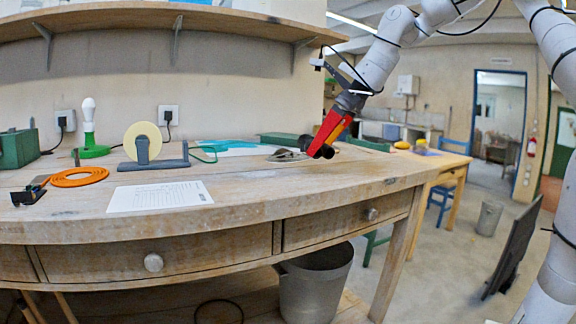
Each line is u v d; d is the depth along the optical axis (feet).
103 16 1.882
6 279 0.651
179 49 2.884
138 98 2.755
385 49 1.476
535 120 7.593
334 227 1.853
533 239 5.096
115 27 2.309
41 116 2.058
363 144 5.132
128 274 1.126
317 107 4.166
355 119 16.873
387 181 1.875
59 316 1.909
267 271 4.068
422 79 13.719
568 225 0.450
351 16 9.485
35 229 0.718
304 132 4.136
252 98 3.562
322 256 3.400
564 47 0.501
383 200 2.114
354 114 1.890
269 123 3.783
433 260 5.105
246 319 2.894
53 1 1.745
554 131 13.345
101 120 2.549
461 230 6.500
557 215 0.543
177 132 3.118
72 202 0.981
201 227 1.185
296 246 1.698
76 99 2.307
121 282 1.112
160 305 2.862
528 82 7.722
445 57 11.997
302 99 3.988
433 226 6.948
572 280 0.359
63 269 0.902
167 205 1.143
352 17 9.051
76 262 0.948
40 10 1.286
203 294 3.290
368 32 12.637
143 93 2.776
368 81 1.563
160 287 3.342
